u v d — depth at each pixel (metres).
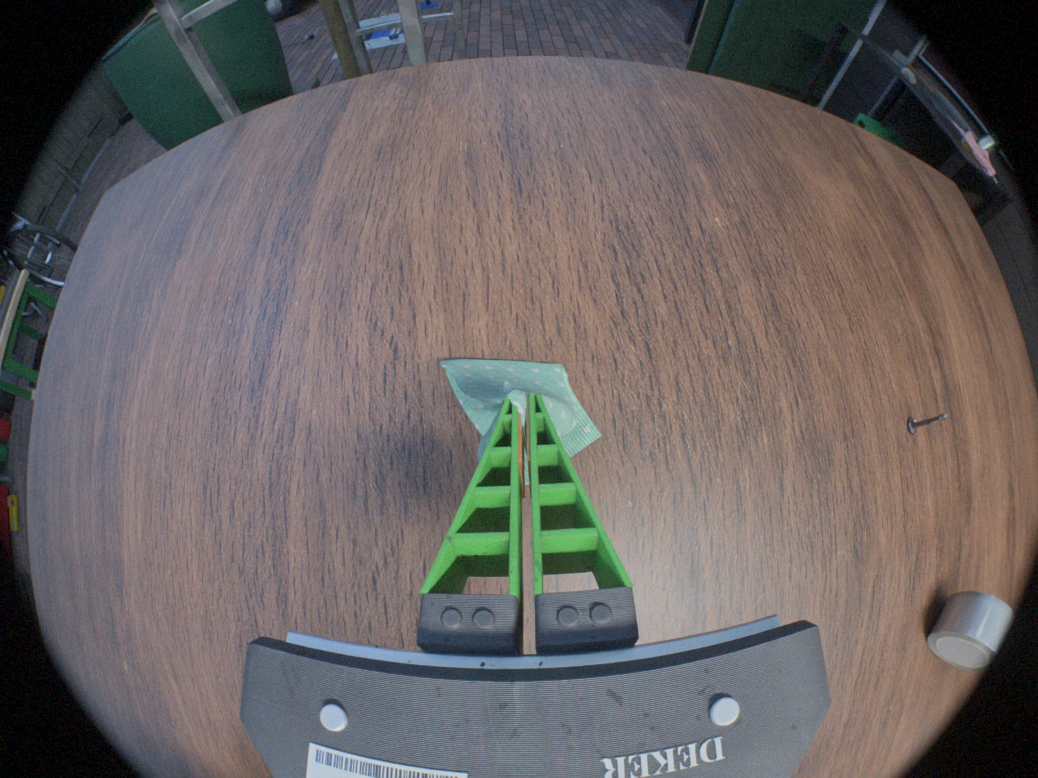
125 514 0.243
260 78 0.705
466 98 0.366
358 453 0.265
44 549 0.215
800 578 0.239
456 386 0.276
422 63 0.431
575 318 0.292
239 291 0.301
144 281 0.311
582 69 0.387
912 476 0.256
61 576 0.210
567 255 0.306
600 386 0.278
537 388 0.235
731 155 0.349
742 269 0.307
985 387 0.282
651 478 0.262
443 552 0.087
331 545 0.248
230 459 0.262
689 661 0.056
